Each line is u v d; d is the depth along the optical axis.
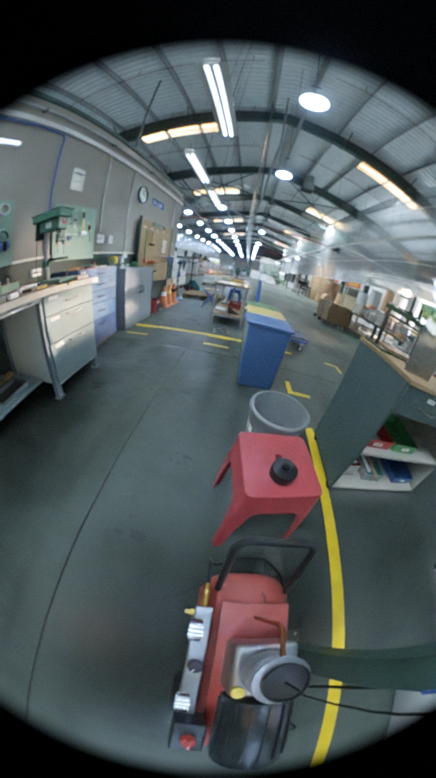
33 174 0.483
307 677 0.122
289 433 0.966
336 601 0.620
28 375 1.360
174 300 4.606
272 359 1.789
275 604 0.377
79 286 1.236
